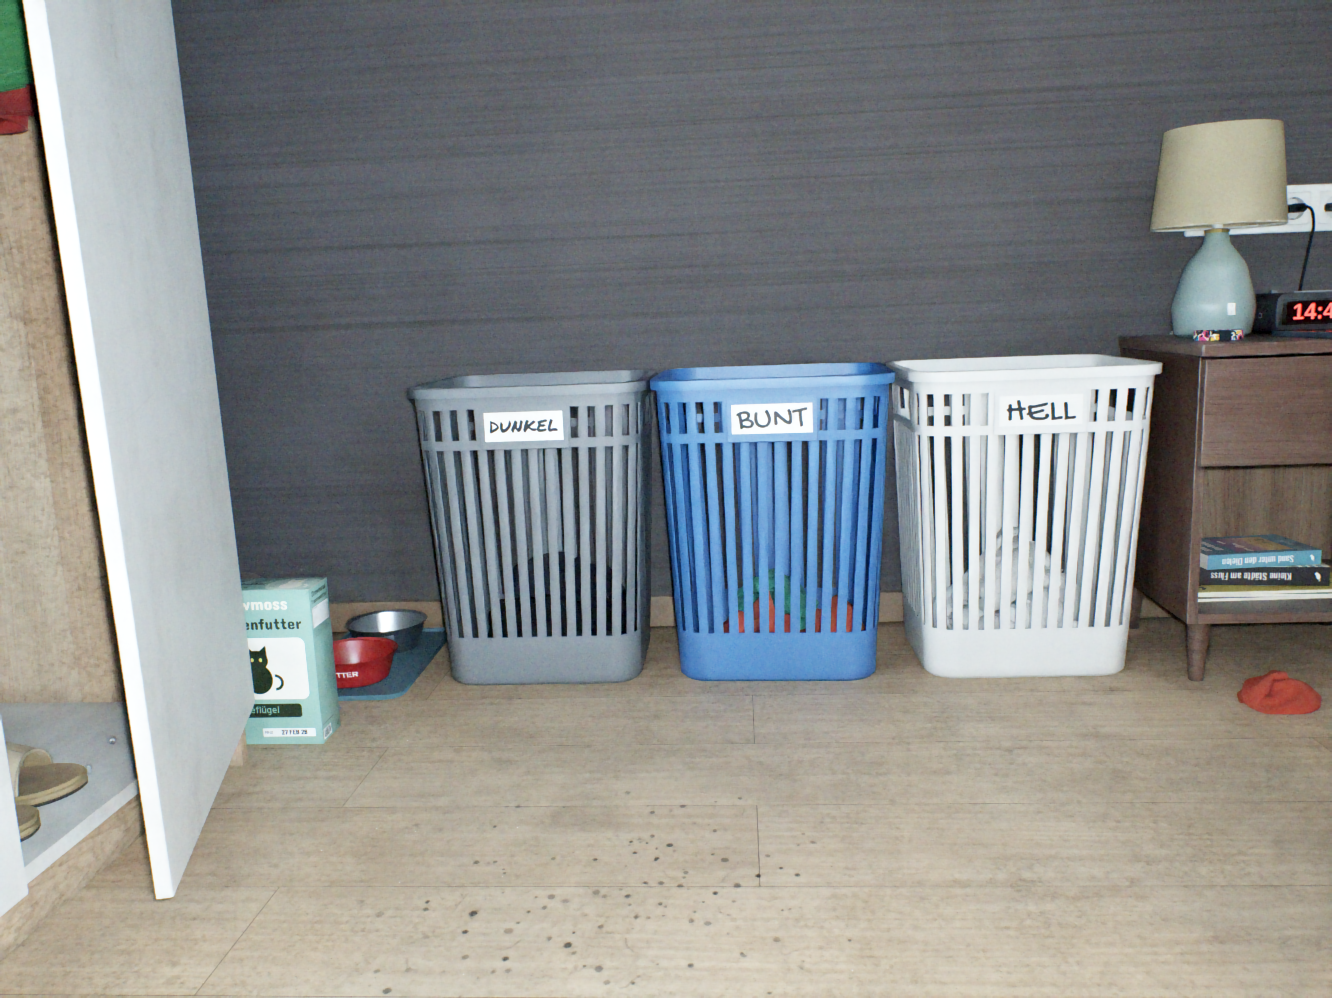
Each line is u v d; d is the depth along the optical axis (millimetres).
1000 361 1965
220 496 1417
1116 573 1721
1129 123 1924
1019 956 1029
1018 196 1959
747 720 1635
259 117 2020
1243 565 1762
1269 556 1762
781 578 1754
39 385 1457
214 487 1386
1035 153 1943
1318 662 1789
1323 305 1790
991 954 1034
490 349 2070
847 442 1694
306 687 1594
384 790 1443
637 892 1168
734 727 1610
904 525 1919
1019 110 1932
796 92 1951
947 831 1274
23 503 1489
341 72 1995
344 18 1978
